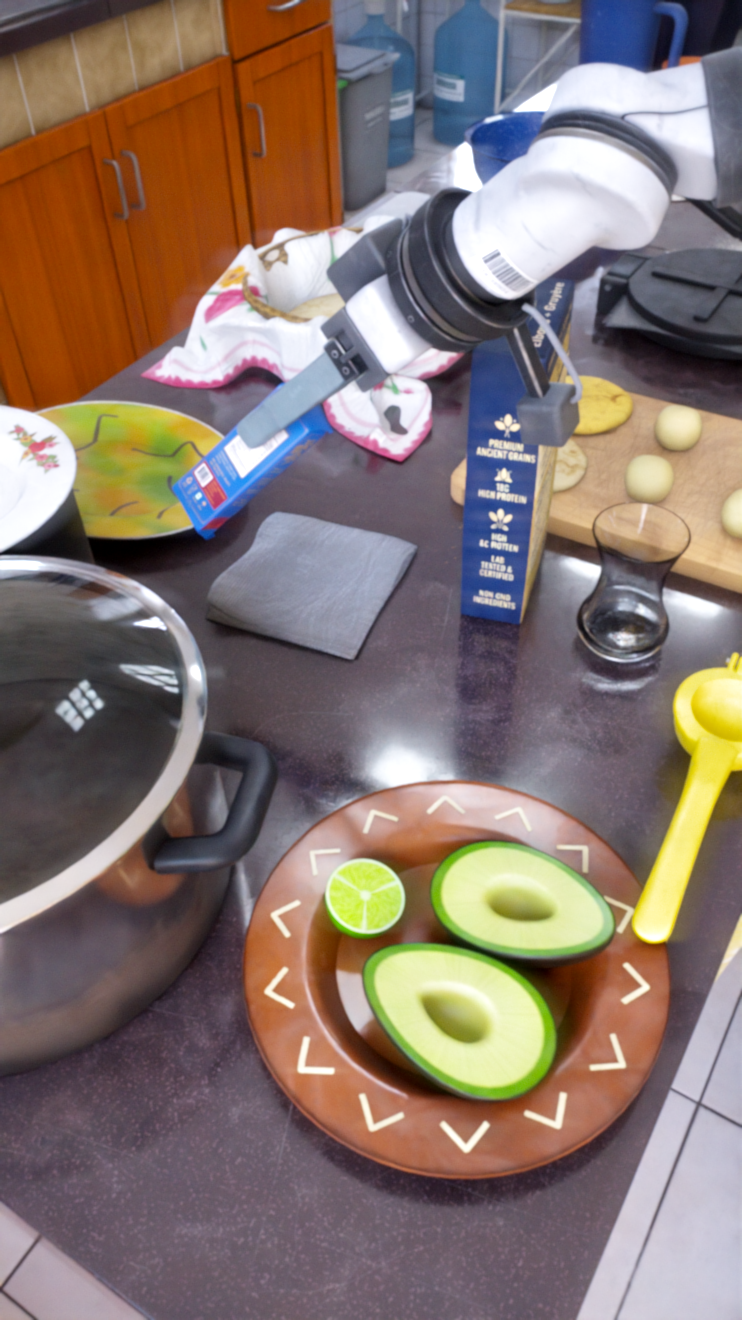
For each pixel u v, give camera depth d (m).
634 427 0.862
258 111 2.387
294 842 0.595
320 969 0.521
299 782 0.626
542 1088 0.471
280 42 2.439
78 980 0.466
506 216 0.421
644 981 0.507
